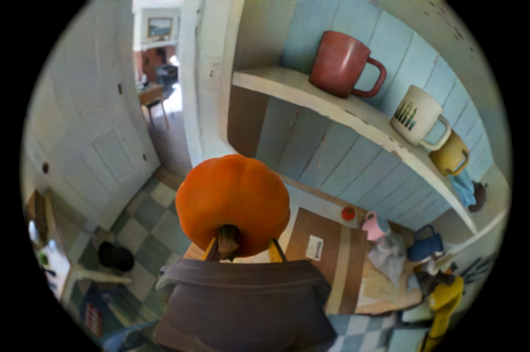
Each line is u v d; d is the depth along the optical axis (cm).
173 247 93.9
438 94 15.4
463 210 10.9
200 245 14.3
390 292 27.3
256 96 27.8
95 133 50.7
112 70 42.8
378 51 18.6
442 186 12.7
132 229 88.6
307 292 5.7
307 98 15.2
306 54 26.3
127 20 26.7
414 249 35.6
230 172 12.6
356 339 50.6
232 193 12.1
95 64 27.1
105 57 31.2
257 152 53.7
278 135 45.5
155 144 164.3
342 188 50.8
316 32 21.5
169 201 120.4
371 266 35.9
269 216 13.3
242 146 34.2
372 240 43.2
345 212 46.5
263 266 7.9
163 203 116.9
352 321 67.8
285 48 26.7
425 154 19.0
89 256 46.2
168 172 141.1
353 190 49.4
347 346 46.3
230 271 7.1
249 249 14.8
